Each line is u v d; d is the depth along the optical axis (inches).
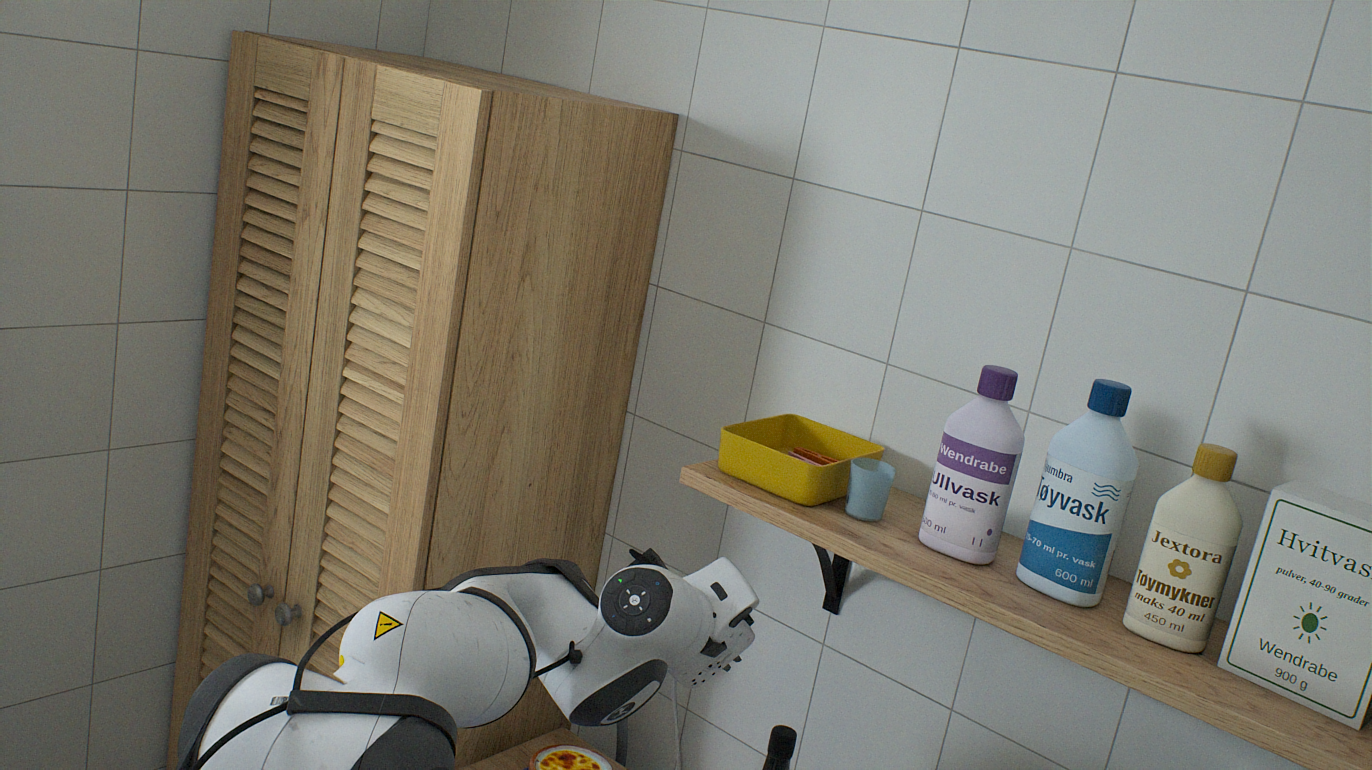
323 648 71.87
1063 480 52.09
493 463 67.74
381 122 65.02
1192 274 53.90
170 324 76.19
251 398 74.47
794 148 66.23
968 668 62.16
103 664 79.58
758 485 59.57
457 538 67.33
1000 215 59.22
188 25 71.58
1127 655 48.47
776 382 68.15
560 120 64.05
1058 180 57.31
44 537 74.08
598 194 67.78
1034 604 51.82
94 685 79.53
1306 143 50.68
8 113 65.67
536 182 64.05
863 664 66.04
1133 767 57.25
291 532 72.75
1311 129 50.52
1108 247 56.10
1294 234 51.23
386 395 66.29
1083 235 56.78
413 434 64.93
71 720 79.02
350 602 69.78
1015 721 60.78
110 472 76.06
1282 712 46.01
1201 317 53.80
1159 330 54.97
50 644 76.39
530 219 64.50
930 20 60.71
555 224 65.98
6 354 69.26
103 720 80.78
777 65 66.50
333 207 67.73
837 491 59.74
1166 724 56.13
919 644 63.81
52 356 71.25
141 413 76.47
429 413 63.98
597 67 74.58
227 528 77.50
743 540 70.43
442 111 61.54
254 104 71.96
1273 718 45.37
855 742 66.74
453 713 39.06
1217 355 53.51
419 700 36.03
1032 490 59.29
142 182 72.25
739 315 69.38
